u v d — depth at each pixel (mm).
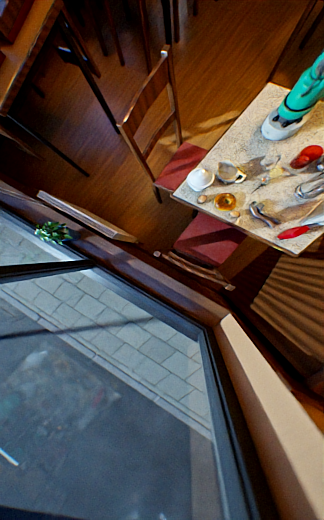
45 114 1501
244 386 437
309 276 663
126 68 1315
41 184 1596
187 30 1200
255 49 1133
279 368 456
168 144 1320
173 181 909
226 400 399
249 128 573
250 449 308
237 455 294
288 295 671
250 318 745
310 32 998
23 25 692
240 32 1138
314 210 552
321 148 540
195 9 1143
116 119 1379
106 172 1451
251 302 842
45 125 1514
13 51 714
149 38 1256
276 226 593
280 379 381
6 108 773
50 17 673
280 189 577
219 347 653
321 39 1058
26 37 695
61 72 1424
